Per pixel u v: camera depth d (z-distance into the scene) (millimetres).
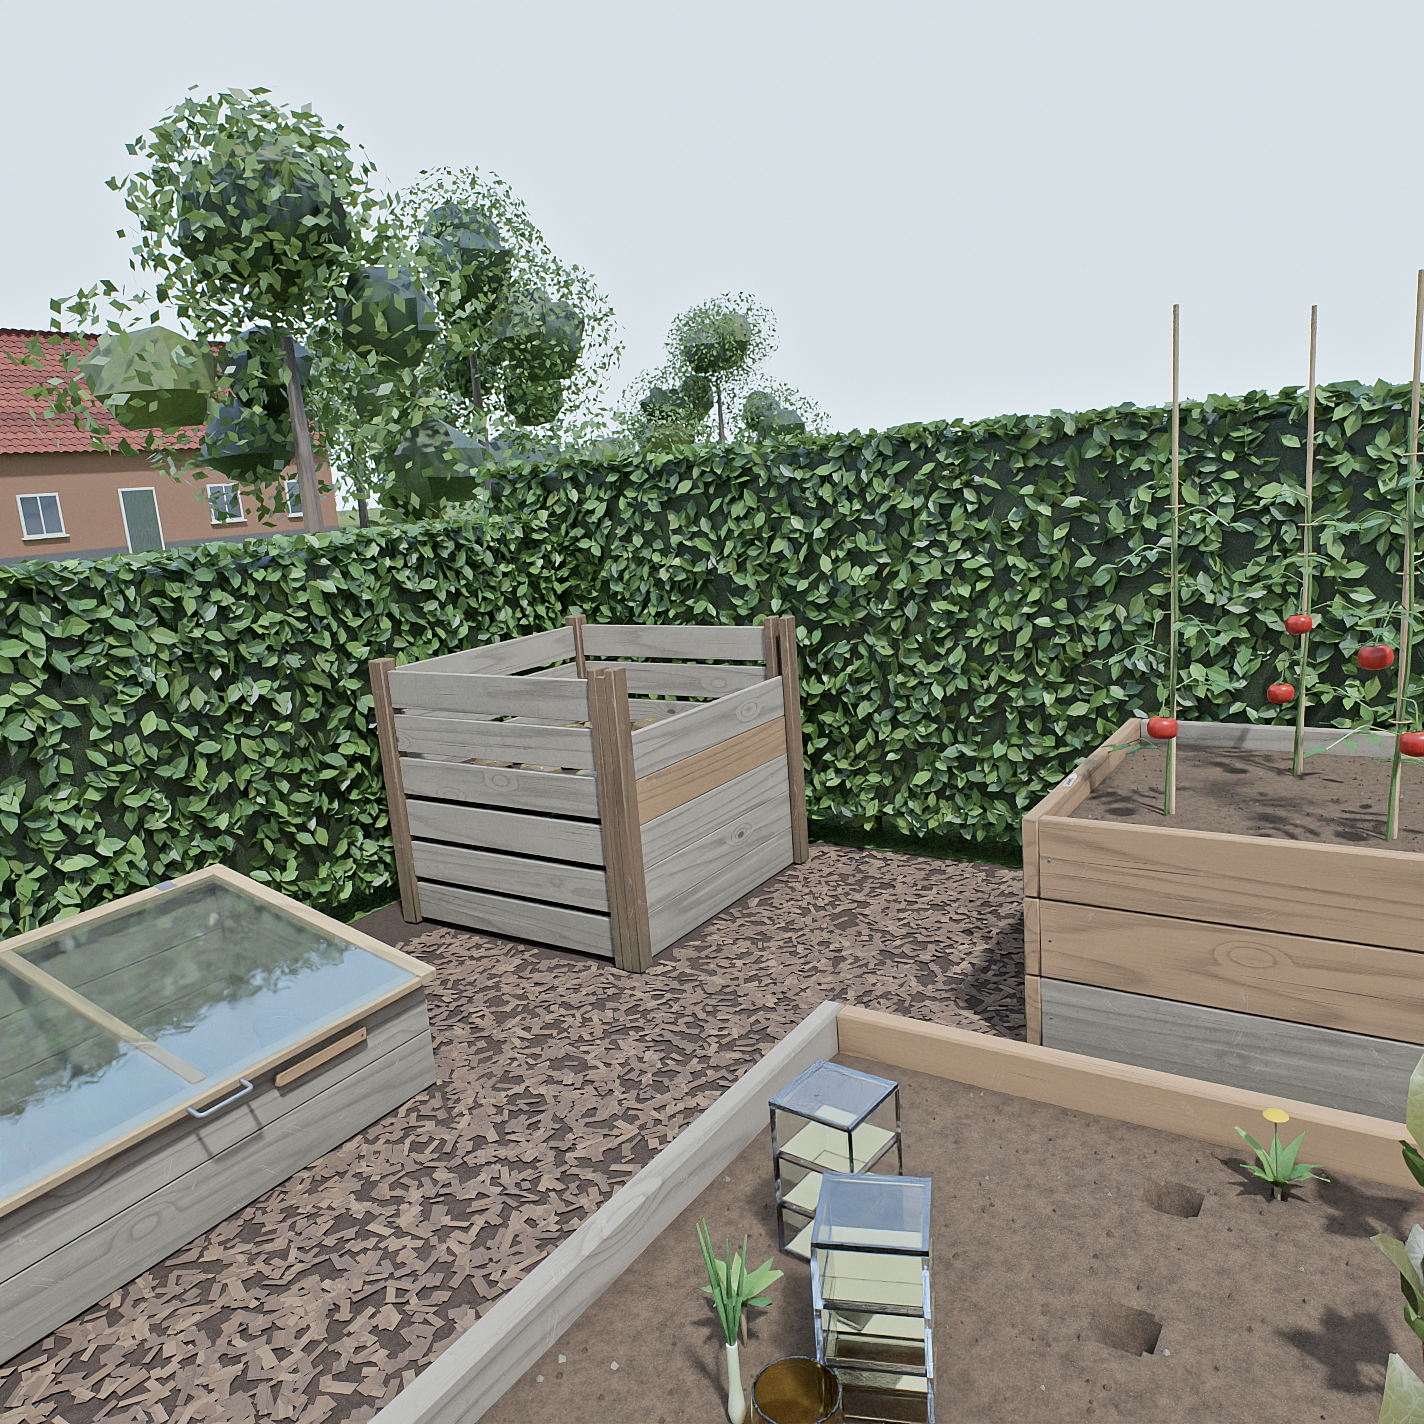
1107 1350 1074
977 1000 2832
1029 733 3576
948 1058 1557
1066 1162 1362
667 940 3284
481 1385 1051
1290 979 2225
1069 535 3375
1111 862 2371
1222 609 3189
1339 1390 1010
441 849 3498
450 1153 2352
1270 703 3159
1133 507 3235
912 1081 1563
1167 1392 1022
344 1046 2376
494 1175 2257
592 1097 2517
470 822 3398
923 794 3803
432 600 3867
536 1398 1070
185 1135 2099
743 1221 1299
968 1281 1176
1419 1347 1050
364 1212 2173
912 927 3306
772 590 3975
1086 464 3304
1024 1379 1047
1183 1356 1061
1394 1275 1142
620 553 4289
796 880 3737
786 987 2977
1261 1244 1199
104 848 2967
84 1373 1815
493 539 4102
